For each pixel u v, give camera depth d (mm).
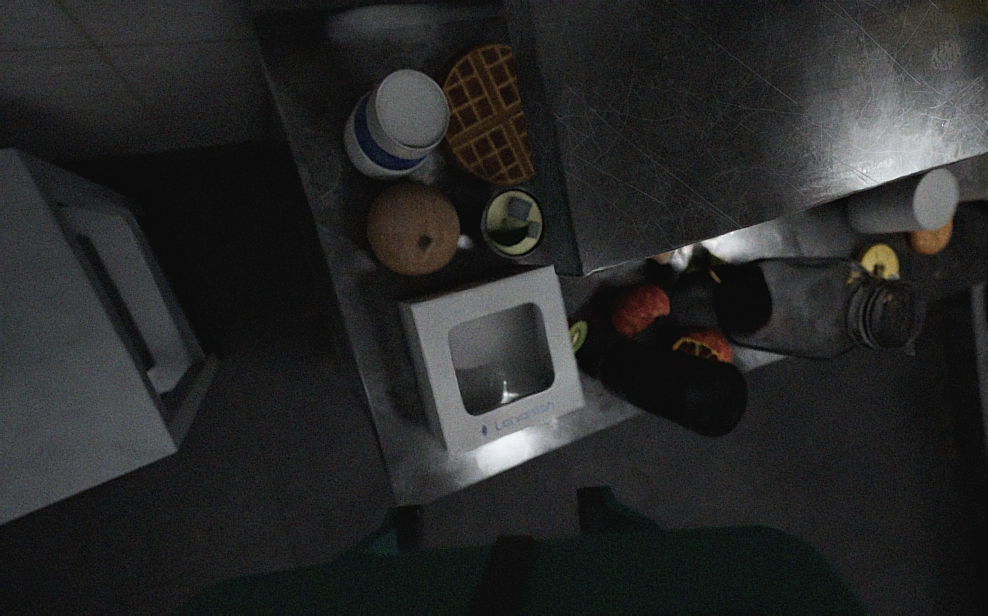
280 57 678
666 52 296
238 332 1511
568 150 280
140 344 1208
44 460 759
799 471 2382
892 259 1101
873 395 2501
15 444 747
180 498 1504
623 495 2058
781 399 2310
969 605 2854
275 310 1539
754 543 182
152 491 1479
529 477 1899
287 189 1283
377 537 218
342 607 171
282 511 1601
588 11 276
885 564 2619
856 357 2442
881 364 2500
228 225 1478
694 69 303
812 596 160
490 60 737
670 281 932
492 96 746
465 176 777
